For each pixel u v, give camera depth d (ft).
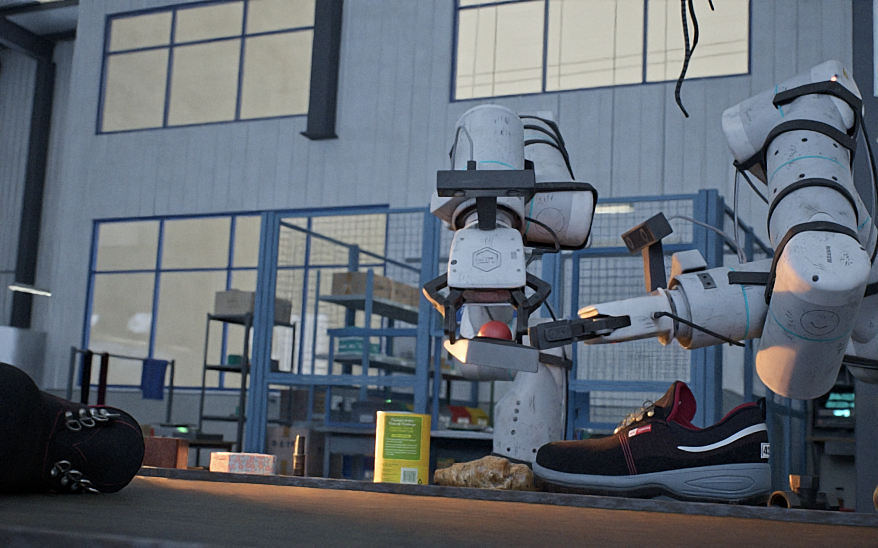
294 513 3.028
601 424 21.354
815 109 4.986
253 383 24.673
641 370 33.565
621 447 4.528
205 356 30.953
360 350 26.457
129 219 42.833
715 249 20.880
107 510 2.812
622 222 34.586
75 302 43.175
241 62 41.780
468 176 4.723
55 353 43.282
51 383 43.137
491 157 5.123
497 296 4.843
